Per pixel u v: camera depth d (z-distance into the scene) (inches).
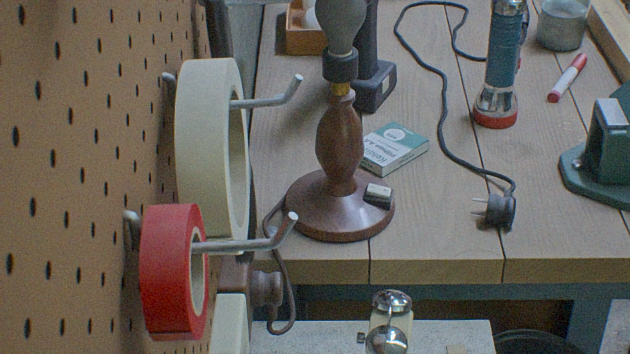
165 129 19.85
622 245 42.27
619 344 84.14
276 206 44.22
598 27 57.88
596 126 46.04
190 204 16.30
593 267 41.93
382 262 41.59
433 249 42.04
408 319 36.76
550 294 44.74
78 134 12.88
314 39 56.08
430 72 55.10
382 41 58.27
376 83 50.72
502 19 46.76
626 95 44.94
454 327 42.41
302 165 47.37
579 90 53.41
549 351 61.69
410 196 45.25
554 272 42.09
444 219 43.80
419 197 45.19
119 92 15.45
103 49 14.36
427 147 48.22
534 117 51.07
